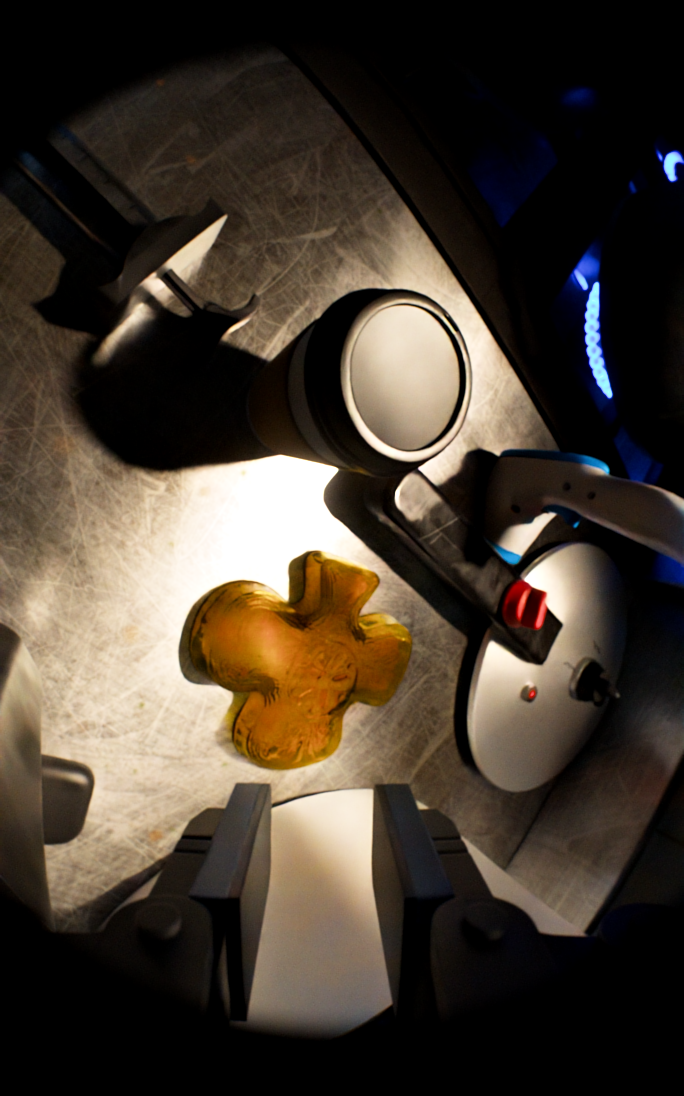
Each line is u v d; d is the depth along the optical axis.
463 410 0.160
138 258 0.160
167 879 0.058
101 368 0.190
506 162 0.512
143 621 0.214
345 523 0.267
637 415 0.394
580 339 0.484
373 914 0.187
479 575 0.278
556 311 0.591
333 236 0.239
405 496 0.239
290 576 0.253
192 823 0.074
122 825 0.218
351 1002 0.145
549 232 0.354
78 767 0.172
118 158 0.177
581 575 0.373
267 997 0.151
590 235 0.383
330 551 0.264
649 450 0.426
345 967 0.161
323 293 0.240
